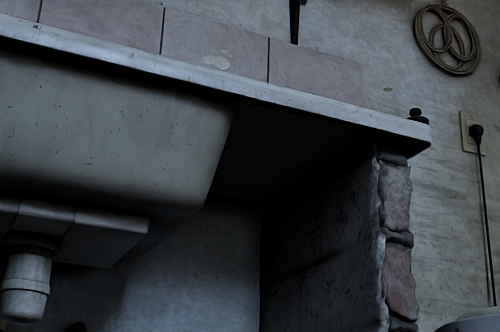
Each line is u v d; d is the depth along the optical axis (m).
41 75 0.924
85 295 1.284
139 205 0.978
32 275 1.006
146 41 1.517
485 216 1.744
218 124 1.027
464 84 1.917
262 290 1.427
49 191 0.936
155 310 1.330
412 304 1.050
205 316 1.368
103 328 1.277
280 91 1.037
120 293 1.313
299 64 1.678
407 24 1.904
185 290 1.369
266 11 1.707
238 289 1.418
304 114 1.089
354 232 1.139
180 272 1.378
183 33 1.566
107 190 0.944
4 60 0.907
